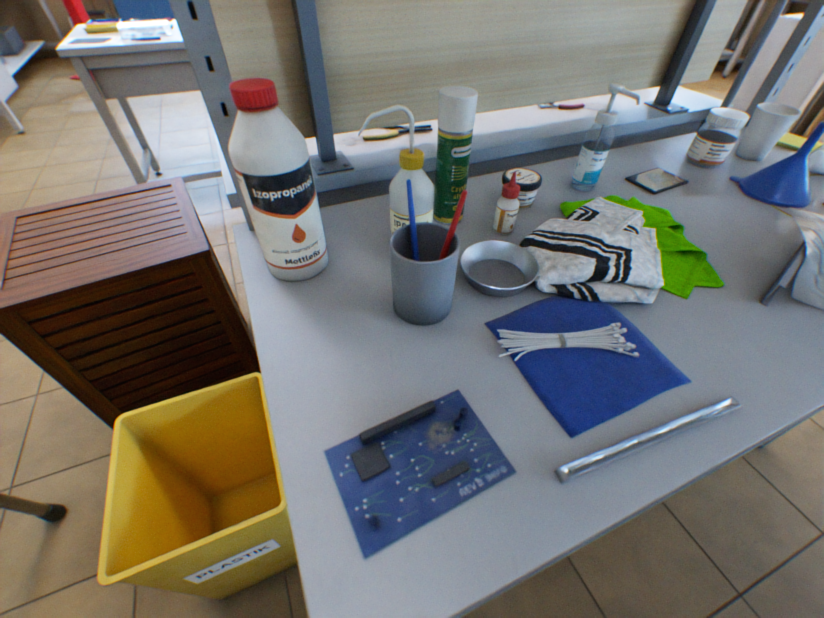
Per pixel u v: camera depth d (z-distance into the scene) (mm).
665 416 392
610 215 618
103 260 815
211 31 437
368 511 324
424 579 292
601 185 738
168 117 3041
